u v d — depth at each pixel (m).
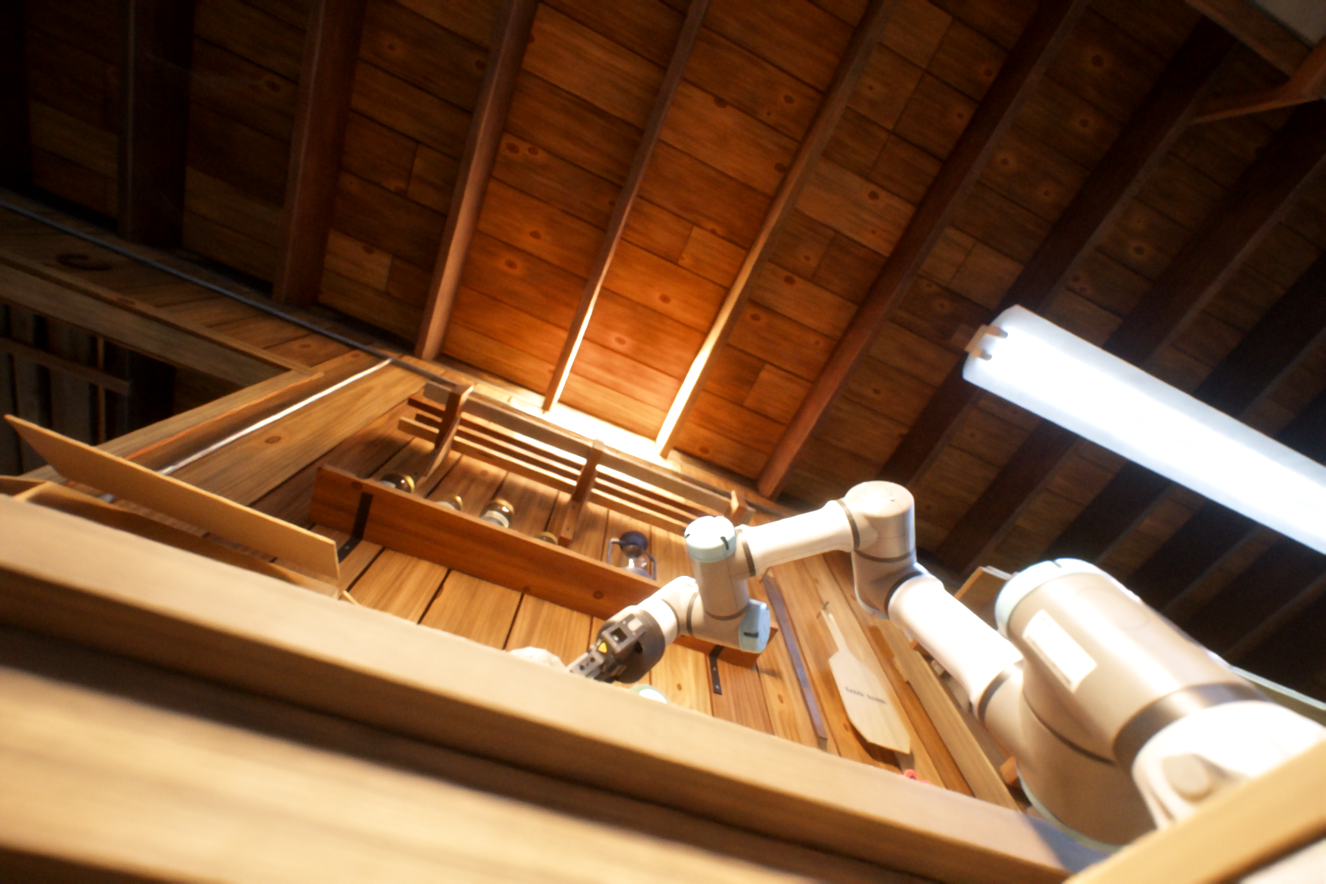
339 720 0.307
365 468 1.322
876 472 2.552
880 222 2.073
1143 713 0.275
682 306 2.212
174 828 0.238
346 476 1.043
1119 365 1.792
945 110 1.913
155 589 0.283
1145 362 2.077
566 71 1.861
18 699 0.254
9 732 0.242
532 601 1.160
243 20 1.798
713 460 2.523
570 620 1.158
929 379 2.350
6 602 0.273
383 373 1.828
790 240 2.101
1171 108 1.767
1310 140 1.825
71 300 1.480
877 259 2.132
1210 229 2.033
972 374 1.816
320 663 0.292
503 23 1.615
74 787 0.236
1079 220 1.960
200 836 0.239
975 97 1.896
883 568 0.562
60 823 0.224
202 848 0.236
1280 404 2.405
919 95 1.893
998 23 1.804
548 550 1.120
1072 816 0.366
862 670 1.386
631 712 0.345
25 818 0.221
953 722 1.306
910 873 0.383
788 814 0.352
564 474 1.585
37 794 0.229
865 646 1.592
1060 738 0.347
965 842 0.370
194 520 0.488
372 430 1.486
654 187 2.019
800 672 1.266
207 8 1.784
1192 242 2.081
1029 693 0.367
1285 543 2.692
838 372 2.148
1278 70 1.862
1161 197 2.036
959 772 1.265
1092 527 2.563
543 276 2.159
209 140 1.951
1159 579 2.684
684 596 0.633
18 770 0.233
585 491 1.536
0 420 2.175
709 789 0.340
